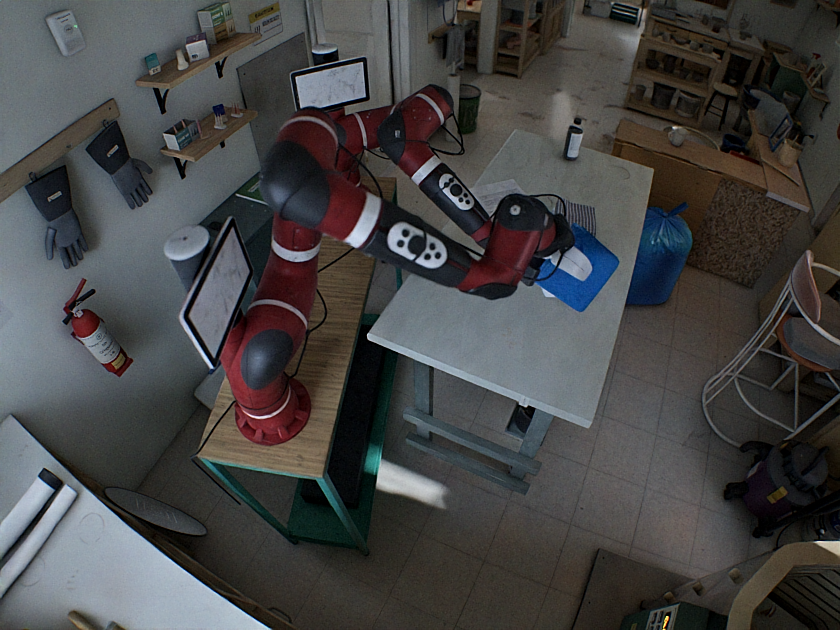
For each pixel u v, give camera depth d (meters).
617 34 6.341
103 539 1.068
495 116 4.332
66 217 1.293
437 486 2.110
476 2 4.845
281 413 1.131
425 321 1.370
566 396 1.208
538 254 0.944
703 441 2.210
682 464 2.137
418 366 1.624
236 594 1.449
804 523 1.846
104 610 0.948
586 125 4.269
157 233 1.765
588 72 5.179
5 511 1.086
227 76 1.792
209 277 0.791
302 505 1.899
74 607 0.943
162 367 2.028
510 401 2.394
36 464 1.191
